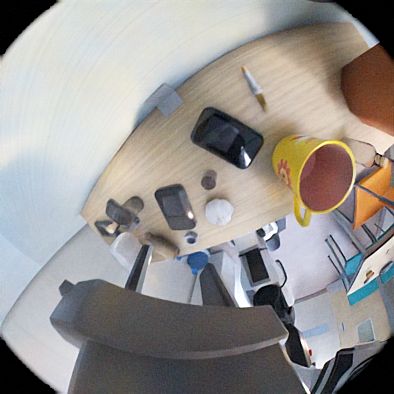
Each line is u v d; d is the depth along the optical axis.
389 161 0.261
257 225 0.265
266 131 0.179
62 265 0.495
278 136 0.178
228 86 0.158
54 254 0.482
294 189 0.127
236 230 0.281
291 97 0.142
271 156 0.196
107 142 0.185
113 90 0.094
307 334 1.129
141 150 0.237
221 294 0.074
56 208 0.196
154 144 0.227
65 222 0.319
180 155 0.228
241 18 0.056
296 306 1.823
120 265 0.828
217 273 0.099
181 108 0.188
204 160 0.224
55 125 0.069
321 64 0.090
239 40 0.102
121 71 0.077
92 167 0.216
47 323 0.213
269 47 0.106
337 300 1.168
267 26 0.072
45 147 0.076
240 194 0.240
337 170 0.116
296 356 0.126
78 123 0.096
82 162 0.169
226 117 0.170
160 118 0.202
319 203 0.130
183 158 0.230
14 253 0.094
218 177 0.233
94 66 0.052
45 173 0.101
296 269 1.456
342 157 0.098
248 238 0.506
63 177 0.148
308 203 0.134
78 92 0.063
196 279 1.323
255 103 0.162
